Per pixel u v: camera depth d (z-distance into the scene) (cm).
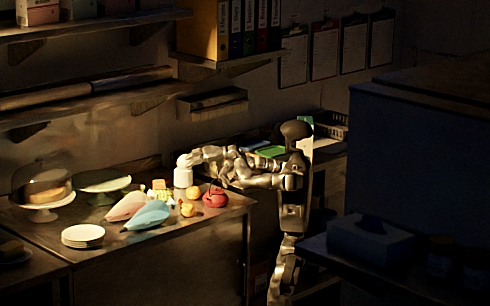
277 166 443.8
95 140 452.6
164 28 466.8
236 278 449.0
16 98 395.7
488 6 556.5
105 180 430.3
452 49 579.6
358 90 274.6
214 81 498.3
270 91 529.9
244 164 409.8
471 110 253.1
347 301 294.8
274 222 557.4
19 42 400.8
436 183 261.9
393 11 589.4
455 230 260.5
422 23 591.3
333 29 553.5
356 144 279.6
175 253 417.2
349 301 294.2
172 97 480.4
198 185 455.6
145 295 407.2
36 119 391.0
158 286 411.4
